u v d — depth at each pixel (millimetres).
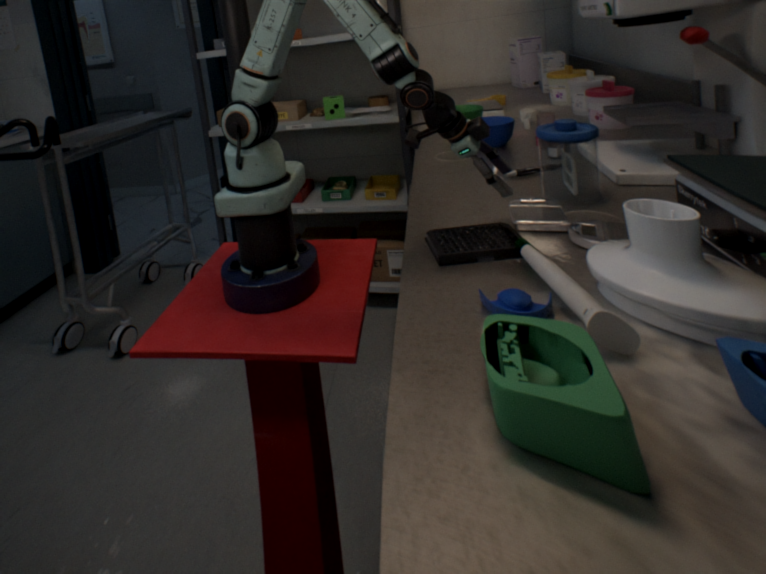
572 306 498
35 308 2592
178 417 1686
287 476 815
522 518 350
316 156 2425
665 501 369
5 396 1998
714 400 438
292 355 647
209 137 2172
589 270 561
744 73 831
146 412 1736
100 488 1529
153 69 4089
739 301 489
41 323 2435
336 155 2396
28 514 1543
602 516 356
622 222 717
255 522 1341
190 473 1491
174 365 1943
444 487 364
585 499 362
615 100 1184
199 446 1565
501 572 329
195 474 1485
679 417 420
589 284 574
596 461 370
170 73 4180
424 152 1201
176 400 1761
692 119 856
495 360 469
